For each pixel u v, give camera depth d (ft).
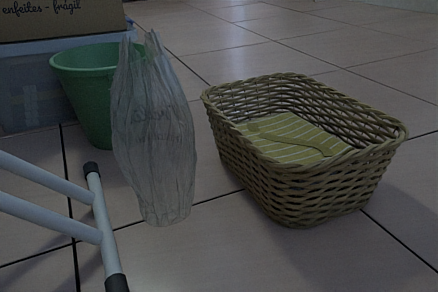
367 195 1.847
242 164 1.956
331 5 6.972
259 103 2.528
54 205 2.067
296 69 3.917
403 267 1.594
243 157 1.882
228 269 1.614
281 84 2.513
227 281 1.560
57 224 1.566
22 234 1.878
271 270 1.600
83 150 2.593
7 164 1.690
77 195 1.904
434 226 1.800
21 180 2.300
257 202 1.976
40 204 2.081
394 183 2.106
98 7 2.718
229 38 5.218
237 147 1.910
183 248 1.733
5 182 2.290
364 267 1.598
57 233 1.869
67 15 2.664
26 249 1.786
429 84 3.356
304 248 1.702
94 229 1.691
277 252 1.687
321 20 5.913
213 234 1.804
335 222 1.844
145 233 1.834
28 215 1.492
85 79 2.229
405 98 3.119
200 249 1.723
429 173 2.178
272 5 7.345
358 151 1.581
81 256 1.726
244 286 1.535
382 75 3.620
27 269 1.683
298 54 4.387
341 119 2.159
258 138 2.128
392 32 5.008
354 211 1.895
